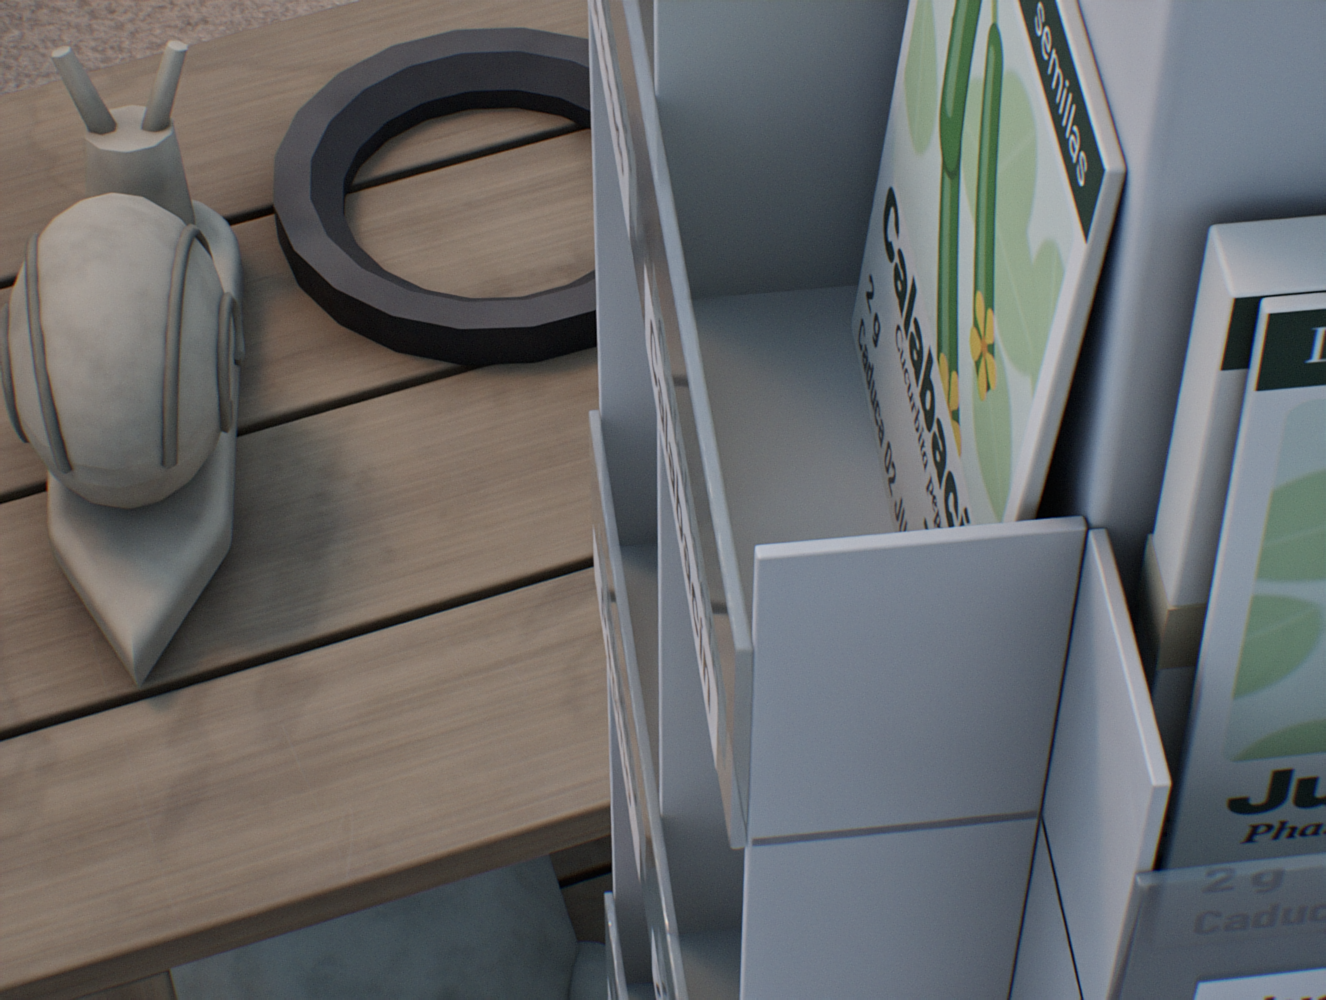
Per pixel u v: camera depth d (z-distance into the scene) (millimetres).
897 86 440
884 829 431
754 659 398
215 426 1217
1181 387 359
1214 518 363
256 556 1266
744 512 461
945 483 425
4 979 1156
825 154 463
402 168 1386
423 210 1371
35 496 1285
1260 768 390
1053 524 385
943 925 452
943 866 440
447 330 1307
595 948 1585
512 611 1250
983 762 421
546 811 1196
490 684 1230
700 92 451
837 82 452
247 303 1342
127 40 2126
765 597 388
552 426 1302
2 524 1277
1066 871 418
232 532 1273
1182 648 381
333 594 1255
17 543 1271
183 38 2127
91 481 1200
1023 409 384
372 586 1257
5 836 1192
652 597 670
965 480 414
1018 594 393
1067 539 386
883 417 461
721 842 600
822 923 448
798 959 455
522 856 1204
